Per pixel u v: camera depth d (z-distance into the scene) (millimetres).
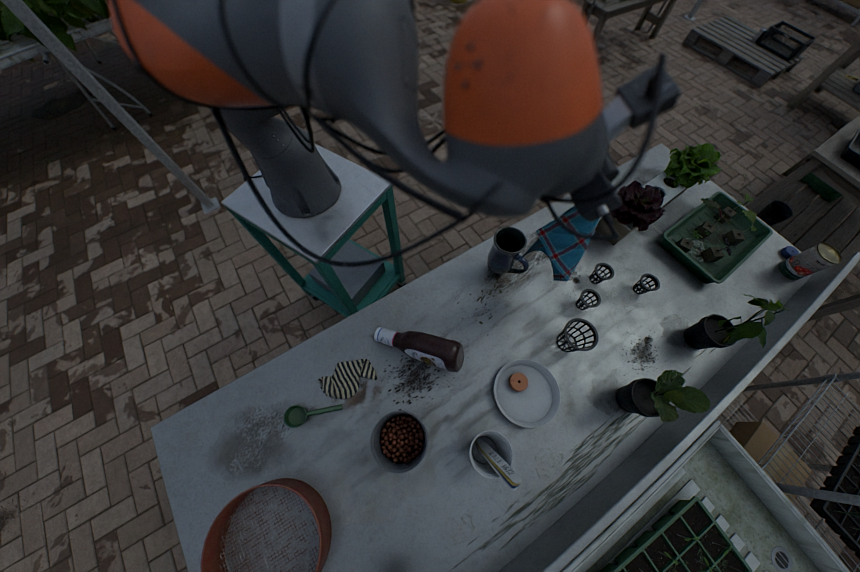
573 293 821
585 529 521
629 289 826
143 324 1671
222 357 1596
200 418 683
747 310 801
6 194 2098
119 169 2190
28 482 1331
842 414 1468
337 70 232
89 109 2508
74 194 2092
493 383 719
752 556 672
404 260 1856
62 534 1250
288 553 563
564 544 520
